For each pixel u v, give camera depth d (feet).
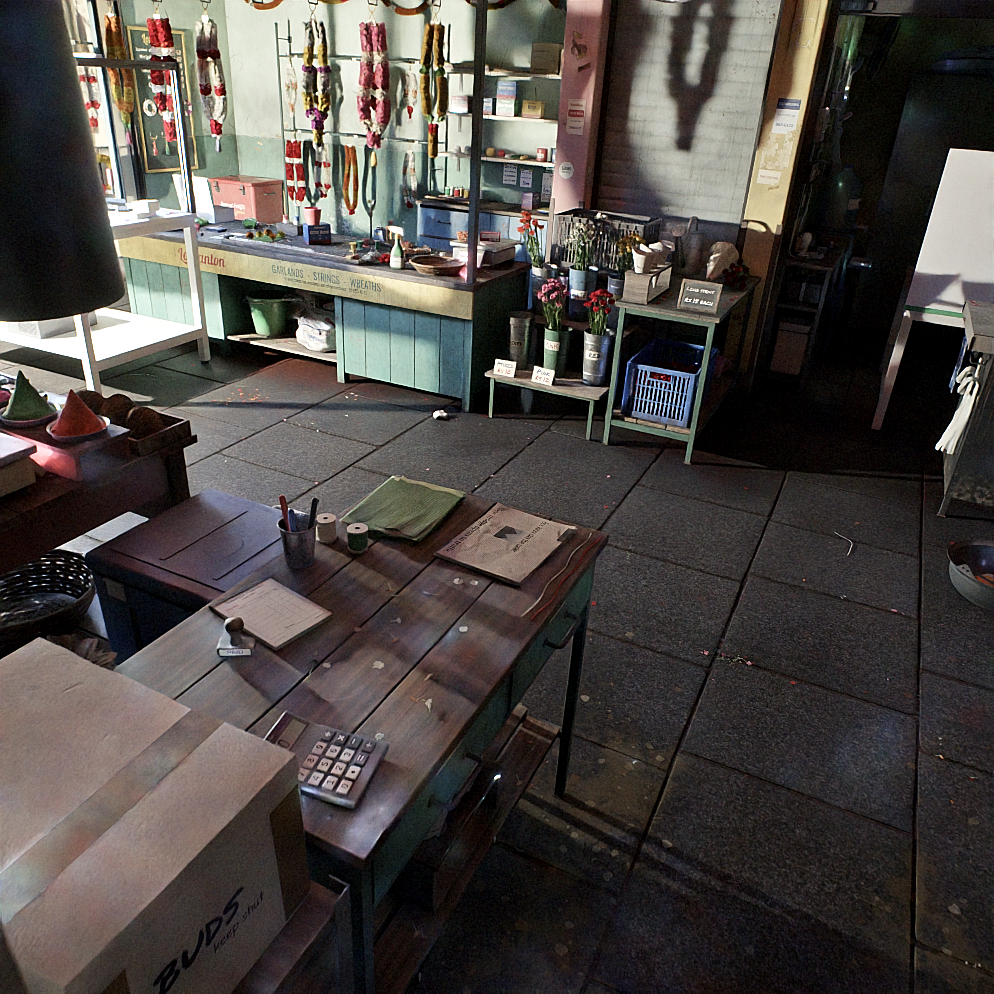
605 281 14.827
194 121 23.127
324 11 21.799
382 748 3.750
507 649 4.543
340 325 15.402
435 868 4.849
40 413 6.762
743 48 14.350
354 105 22.519
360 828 3.408
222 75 14.260
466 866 5.374
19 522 5.998
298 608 4.731
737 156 15.100
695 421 13.002
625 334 14.179
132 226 14.023
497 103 20.173
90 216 1.582
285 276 15.444
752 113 14.703
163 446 7.157
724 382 15.591
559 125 15.783
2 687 3.082
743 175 15.169
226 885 2.663
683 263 14.766
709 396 14.817
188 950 2.558
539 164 20.095
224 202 23.913
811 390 17.094
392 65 21.559
